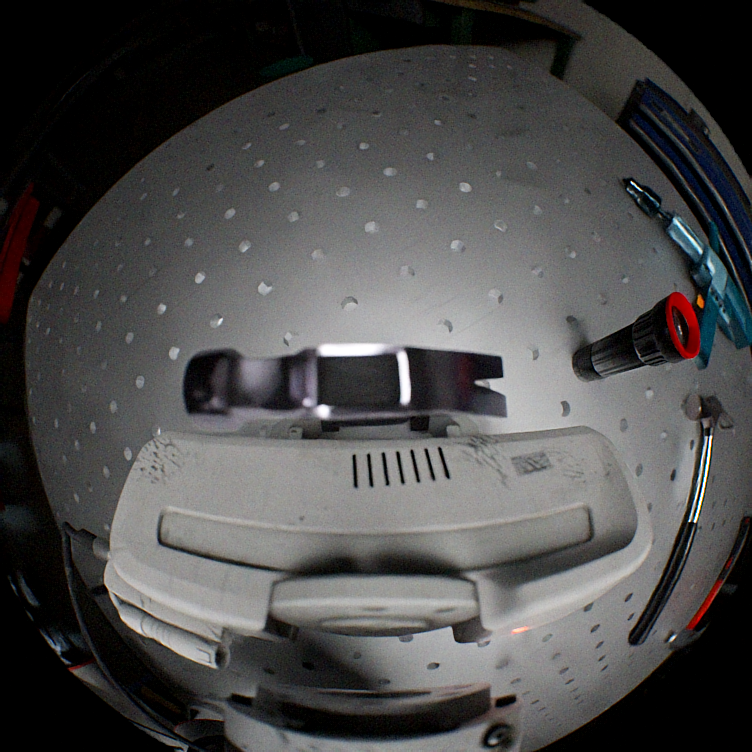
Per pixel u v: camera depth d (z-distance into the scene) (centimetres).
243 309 24.1
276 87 30.9
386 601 5.3
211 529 8.1
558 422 21.0
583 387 21.3
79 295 26.7
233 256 25.1
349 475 9.8
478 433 12.2
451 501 8.8
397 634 7.1
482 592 6.1
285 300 23.9
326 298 23.7
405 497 9.1
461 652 17.9
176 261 25.6
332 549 7.9
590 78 53.1
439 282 23.4
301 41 110.4
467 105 27.6
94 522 21.6
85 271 27.3
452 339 22.6
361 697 5.4
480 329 22.6
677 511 18.0
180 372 23.6
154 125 152.1
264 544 7.9
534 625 6.6
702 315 18.8
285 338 23.8
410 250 24.0
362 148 27.5
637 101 23.2
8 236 27.9
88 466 22.7
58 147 281.5
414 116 27.3
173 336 24.2
